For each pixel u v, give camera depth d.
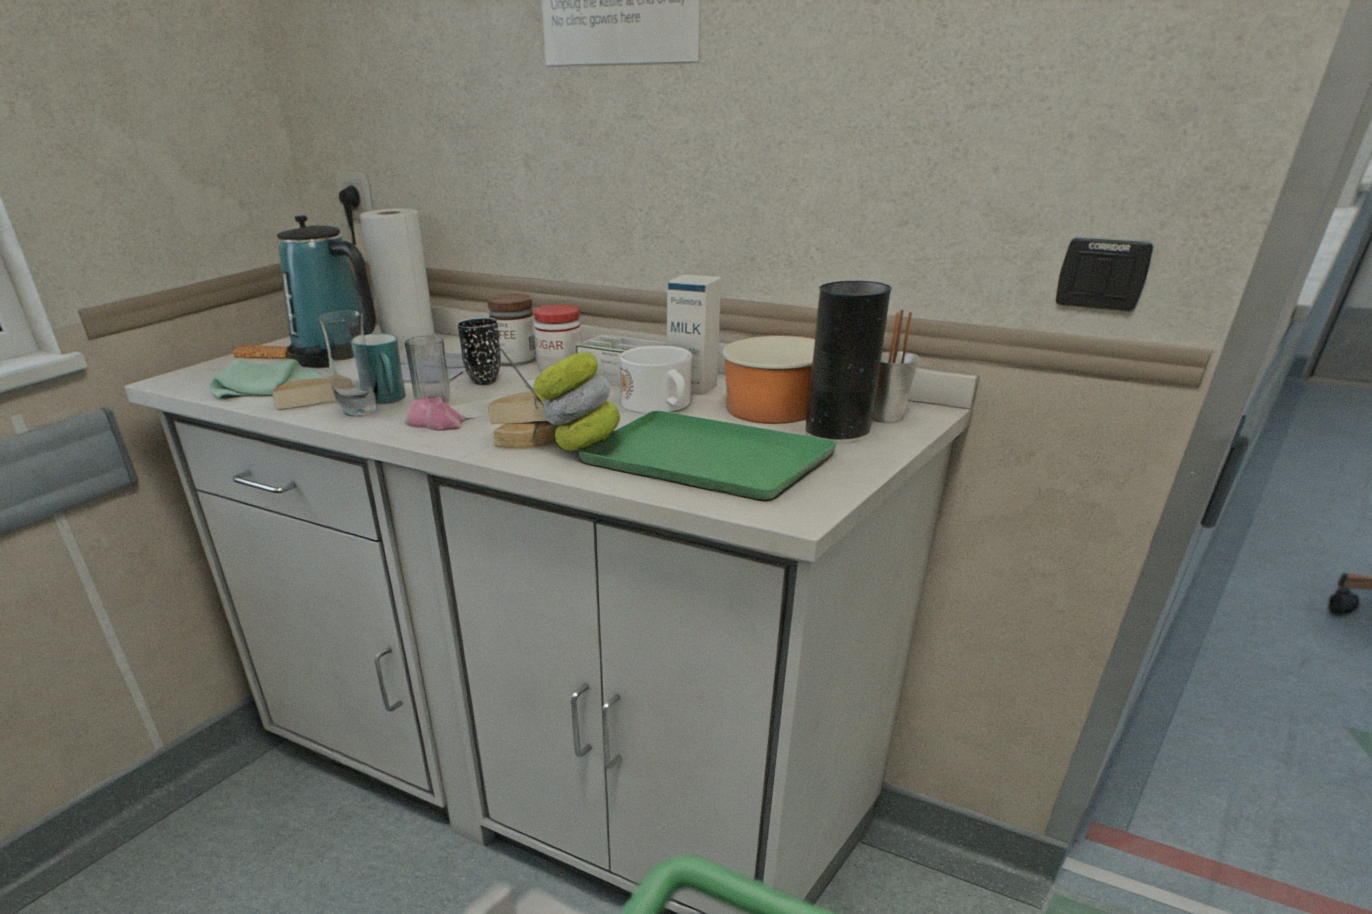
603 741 1.590
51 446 1.788
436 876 2.029
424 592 1.714
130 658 2.100
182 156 1.817
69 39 1.602
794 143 1.448
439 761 2.004
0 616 1.841
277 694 2.221
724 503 1.251
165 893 2.020
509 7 1.573
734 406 1.508
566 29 1.540
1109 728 1.690
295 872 2.056
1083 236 1.311
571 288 1.793
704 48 1.444
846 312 1.293
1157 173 1.230
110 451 1.882
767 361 1.442
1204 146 1.190
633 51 1.502
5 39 1.531
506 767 1.865
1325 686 2.460
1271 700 2.420
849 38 1.334
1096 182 1.270
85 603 1.972
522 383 1.708
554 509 1.432
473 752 1.903
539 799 1.863
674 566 1.351
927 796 2.002
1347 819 2.062
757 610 1.313
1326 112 1.113
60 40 1.592
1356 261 4.063
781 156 1.469
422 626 1.774
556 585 1.505
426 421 1.526
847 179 1.435
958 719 1.855
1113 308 1.332
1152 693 2.464
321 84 1.857
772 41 1.389
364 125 1.854
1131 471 1.441
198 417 1.715
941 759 1.930
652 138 1.562
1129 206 1.265
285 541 1.854
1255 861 1.973
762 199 1.520
